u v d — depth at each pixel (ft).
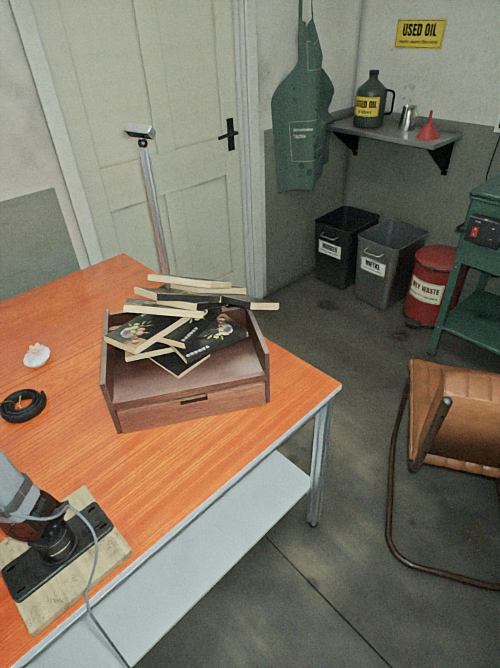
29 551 2.532
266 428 3.304
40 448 3.240
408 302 8.056
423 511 5.170
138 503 2.849
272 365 3.871
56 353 4.132
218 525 4.361
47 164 5.067
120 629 3.666
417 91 7.303
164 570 4.035
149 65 5.550
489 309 7.246
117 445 3.234
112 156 5.788
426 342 7.662
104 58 5.196
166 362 3.472
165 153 6.253
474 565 4.662
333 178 8.887
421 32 6.849
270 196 7.854
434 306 7.658
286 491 4.631
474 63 6.509
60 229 5.504
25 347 4.225
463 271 7.259
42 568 2.452
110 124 5.586
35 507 2.260
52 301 4.875
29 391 3.633
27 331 4.436
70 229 5.598
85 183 5.656
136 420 3.255
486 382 3.026
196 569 4.030
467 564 4.673
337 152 8.605
